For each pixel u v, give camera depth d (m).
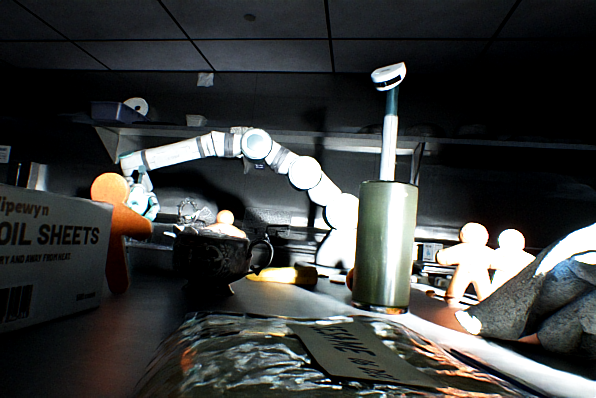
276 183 3.574
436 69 3.308
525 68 3.129
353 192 3.431
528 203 3.152
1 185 0.209
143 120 3.767
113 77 4.044
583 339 0.306
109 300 0.347
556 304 0.323
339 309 0.426
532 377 0.243
